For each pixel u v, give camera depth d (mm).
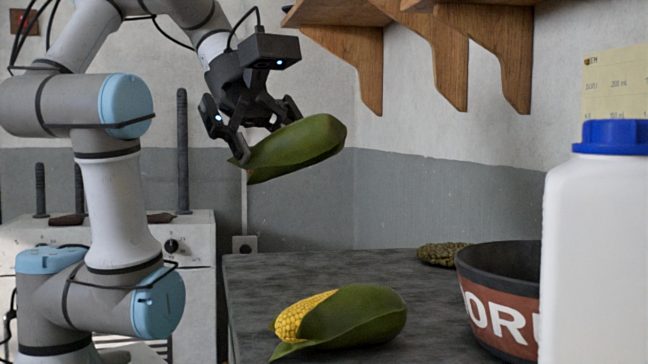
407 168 1639
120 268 707
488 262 702
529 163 1032
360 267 955
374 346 613
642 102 764
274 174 761
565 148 930
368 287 607
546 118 981
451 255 972
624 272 346
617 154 348
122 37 1978
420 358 582
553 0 960
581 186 351
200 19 834
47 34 795
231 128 754
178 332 1744
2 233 1647
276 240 2137
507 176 1106
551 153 967
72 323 752
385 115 1828
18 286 770
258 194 2111
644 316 345
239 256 1032
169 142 2035
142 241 727
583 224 351
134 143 701
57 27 1937
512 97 1016
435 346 614
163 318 739
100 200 698
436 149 1437
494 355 592
